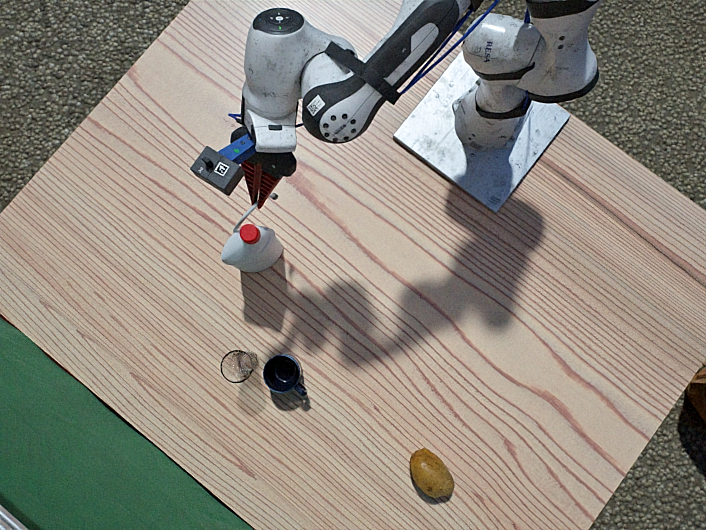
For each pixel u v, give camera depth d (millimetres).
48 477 867
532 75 943
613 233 1290
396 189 1303
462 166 1294
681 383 1245
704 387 1964
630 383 1244
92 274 1274
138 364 1246
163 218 1292
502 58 940
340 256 1281
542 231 1290
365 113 716
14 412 956
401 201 1299
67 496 855
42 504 800
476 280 1274
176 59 1345
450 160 1296
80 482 911
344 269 1277
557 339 1257
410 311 1264
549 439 1227
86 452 1009
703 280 1276
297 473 1216
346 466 1218
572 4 791
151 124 1323
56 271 1274
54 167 1308
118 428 1184
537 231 1290
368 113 720
